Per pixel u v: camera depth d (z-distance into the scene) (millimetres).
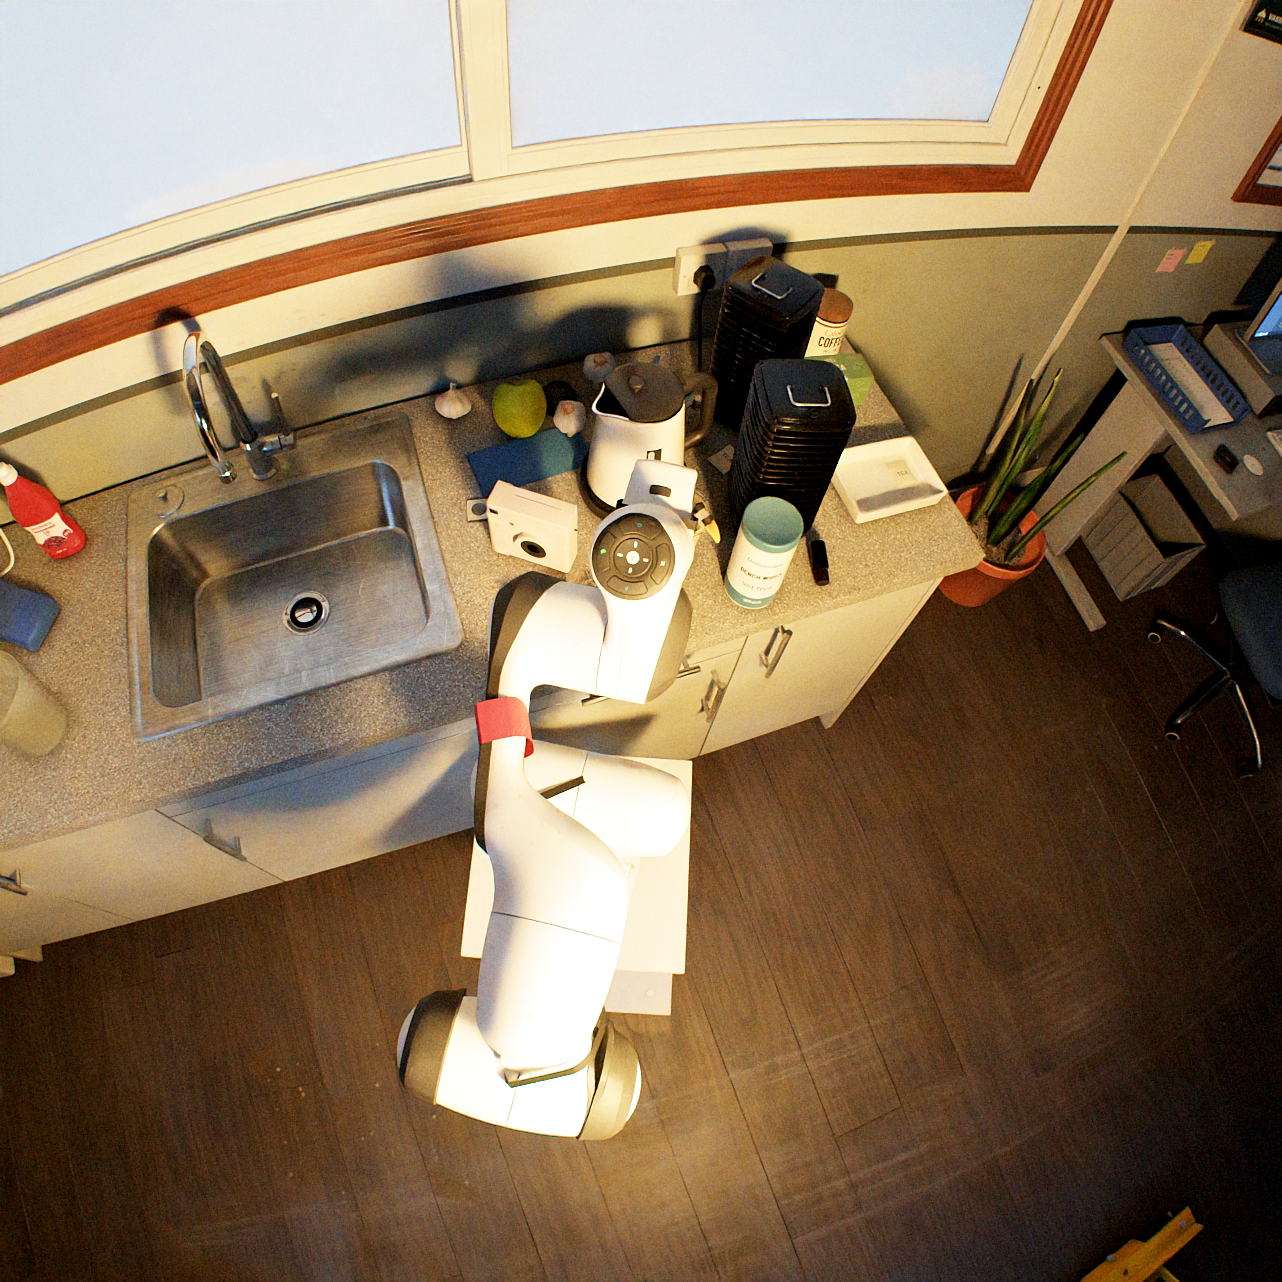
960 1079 1693
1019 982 1806
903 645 2225
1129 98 1169
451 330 1251
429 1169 1541
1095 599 2355
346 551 1386
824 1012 1760
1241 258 1728
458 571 1185
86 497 1209
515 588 695
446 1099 597
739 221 1241
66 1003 1605
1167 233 1563
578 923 576
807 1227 1527
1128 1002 1784
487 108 939
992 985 1801
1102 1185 1564
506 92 930
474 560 1195
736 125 1088
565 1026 554
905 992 1789
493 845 620
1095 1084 1685
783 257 1345
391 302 1156
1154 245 1593
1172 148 1294
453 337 1266
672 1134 1616
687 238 1242
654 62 960
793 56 1004
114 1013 1613
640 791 854
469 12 808
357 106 905
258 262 992
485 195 1049
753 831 1956
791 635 1266
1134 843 1988
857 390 1361
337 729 1059
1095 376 2066
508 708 667
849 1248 1505
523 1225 1500
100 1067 1548
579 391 1367
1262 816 2042
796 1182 1575
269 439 1196
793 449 1036
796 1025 1744
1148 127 1245
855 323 1568
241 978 1694
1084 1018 1764
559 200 1086
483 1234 1483
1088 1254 1482
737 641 1327
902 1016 1762
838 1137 1626
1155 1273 1386
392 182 1021
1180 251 1636
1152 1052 1721
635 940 1145
